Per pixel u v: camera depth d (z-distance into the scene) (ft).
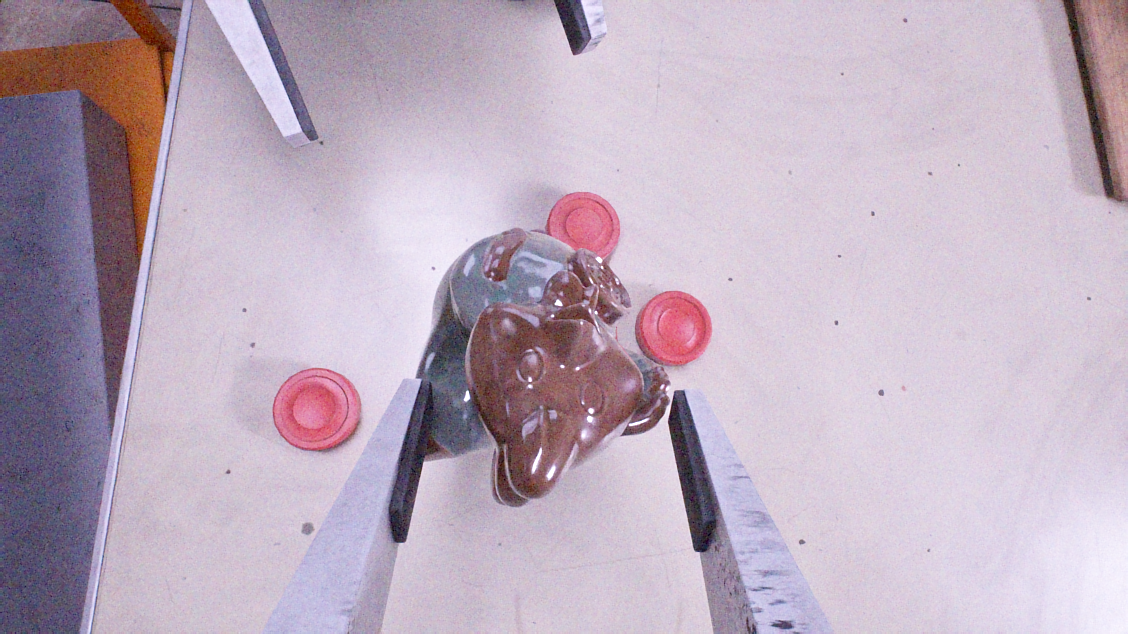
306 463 0.777
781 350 0.877
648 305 0.831
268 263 0.813
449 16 0.904
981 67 1.001
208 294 0.798
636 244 0.879
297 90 0.415
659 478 0.826
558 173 0.883
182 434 0.765
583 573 0.794
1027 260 0.950
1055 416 0.911
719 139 0.923
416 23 0.896
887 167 0.949
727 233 0.898
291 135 0.407
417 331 0.821
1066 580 0.870
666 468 0.830
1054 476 0.894
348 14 0.886
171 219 0.808
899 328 0.905
